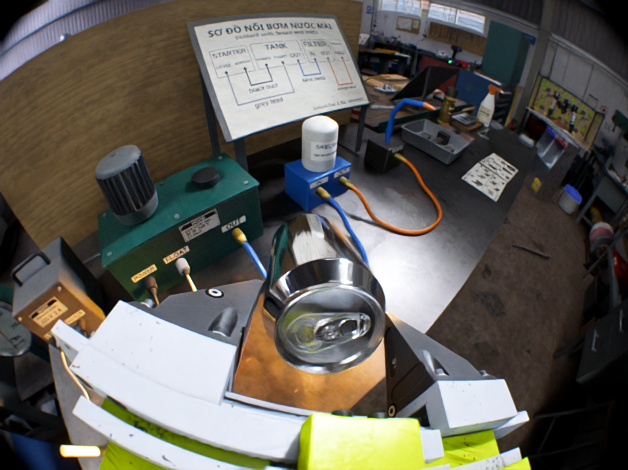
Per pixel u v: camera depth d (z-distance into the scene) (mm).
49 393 689
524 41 1732
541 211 2052
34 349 375
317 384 346
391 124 650
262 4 453
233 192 423
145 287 390
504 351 1115
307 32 532
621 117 1325
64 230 450
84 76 298
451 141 938
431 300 448
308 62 547
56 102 278
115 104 398
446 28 3820
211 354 63
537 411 820
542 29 2038
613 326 564
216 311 87
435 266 503
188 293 92
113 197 311
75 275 311
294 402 325
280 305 113
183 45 419
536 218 1957
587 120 2176
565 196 2079
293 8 508
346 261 121
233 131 477
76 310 292
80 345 52
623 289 830
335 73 595
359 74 641
